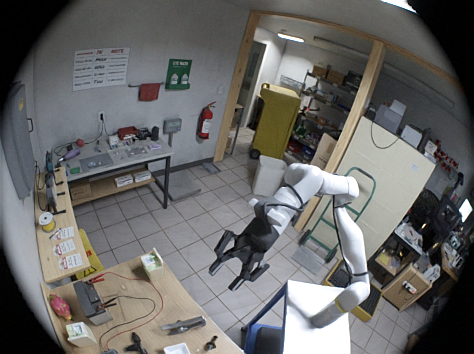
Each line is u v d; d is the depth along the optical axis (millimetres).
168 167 2136
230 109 3128
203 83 2554
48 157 976
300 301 908
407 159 1577
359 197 2048
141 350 541
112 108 1915
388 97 3204
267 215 444
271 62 4521
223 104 3001
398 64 1885
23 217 617
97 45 1401
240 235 471
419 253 1533
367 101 1752
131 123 2185
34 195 950
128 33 1543
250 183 3311
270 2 1661
